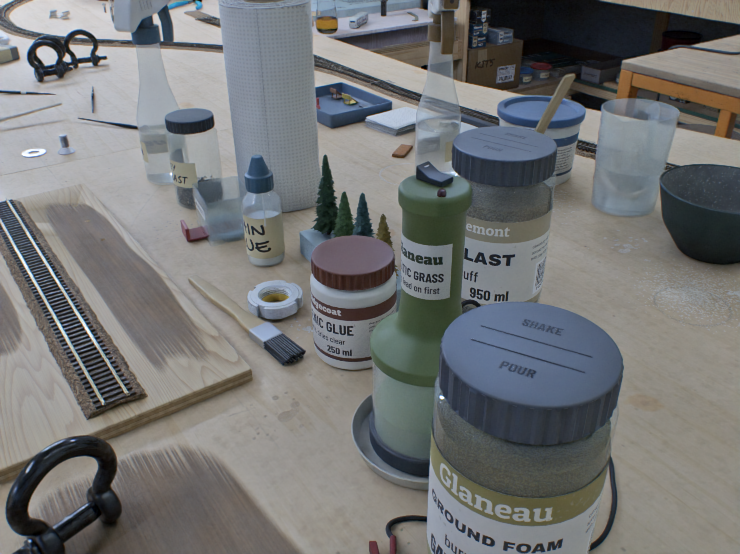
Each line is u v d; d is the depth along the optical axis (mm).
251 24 710
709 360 567
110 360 545
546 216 558
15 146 1024
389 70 1377
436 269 402
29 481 376
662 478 459
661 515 433
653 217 796
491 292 577
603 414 301
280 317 616
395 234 767
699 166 745
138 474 467
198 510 440
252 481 461
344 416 515
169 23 847
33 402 513
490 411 296
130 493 453
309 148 793
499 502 313
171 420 513
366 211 628
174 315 611
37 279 654
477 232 555
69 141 1040
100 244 727
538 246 566
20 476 376
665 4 2354
